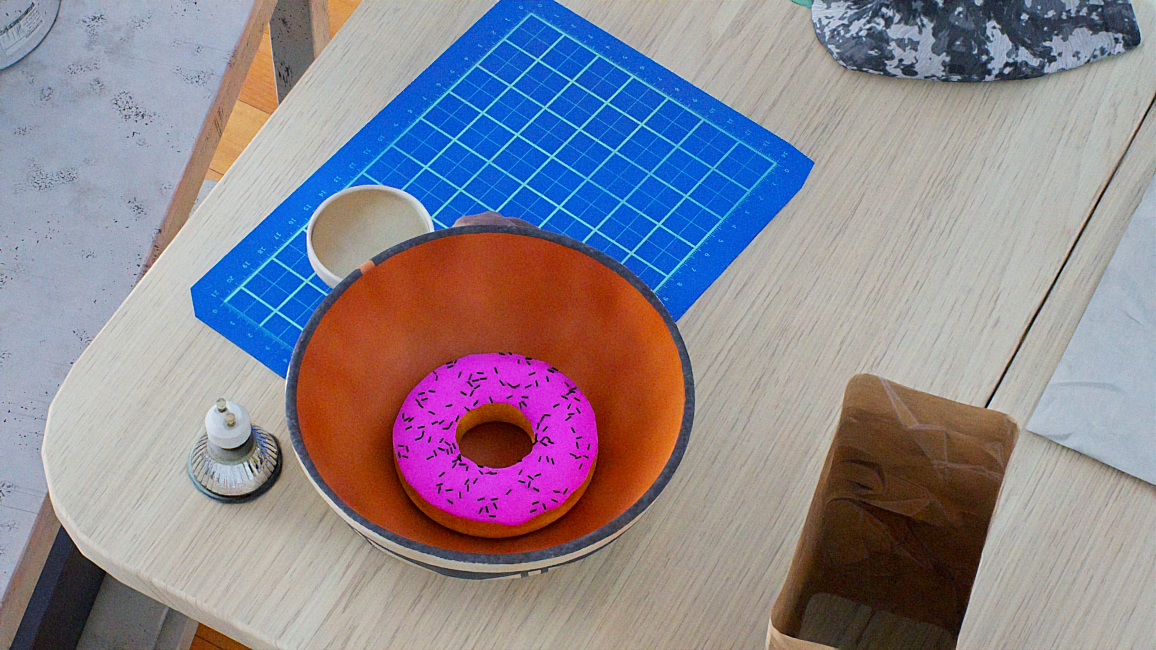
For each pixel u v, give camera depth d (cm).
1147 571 133.4
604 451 134.6
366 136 148.4
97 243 167.0
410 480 130.9
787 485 136.0
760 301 142.6
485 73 151.2
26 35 174.9
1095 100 150.8
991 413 115.2
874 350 140.8
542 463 130.7
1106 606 132.3
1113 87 151.4
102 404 138.4
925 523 124.1
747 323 141.8
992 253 144.6
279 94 204.1
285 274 142.9
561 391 133.3
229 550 133.5
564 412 132.5
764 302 142.6
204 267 143.5
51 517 158.7
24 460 157.8
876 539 126.7
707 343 141.0
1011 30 152.0
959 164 148.1
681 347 131.0
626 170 147.4
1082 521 135.0
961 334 141.5
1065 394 138.7
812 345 141.0
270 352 140.0
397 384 136.2
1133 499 135.8
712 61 152.2
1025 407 138.9
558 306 136.6
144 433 137.4
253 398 138.7
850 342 141.1
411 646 130.5
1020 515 135.1
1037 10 154.1
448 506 129.8
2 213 168.2
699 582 132.7
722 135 148.9
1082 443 136.9
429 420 132.3
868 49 150.4
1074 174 147.8
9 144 171.3
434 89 150.4
